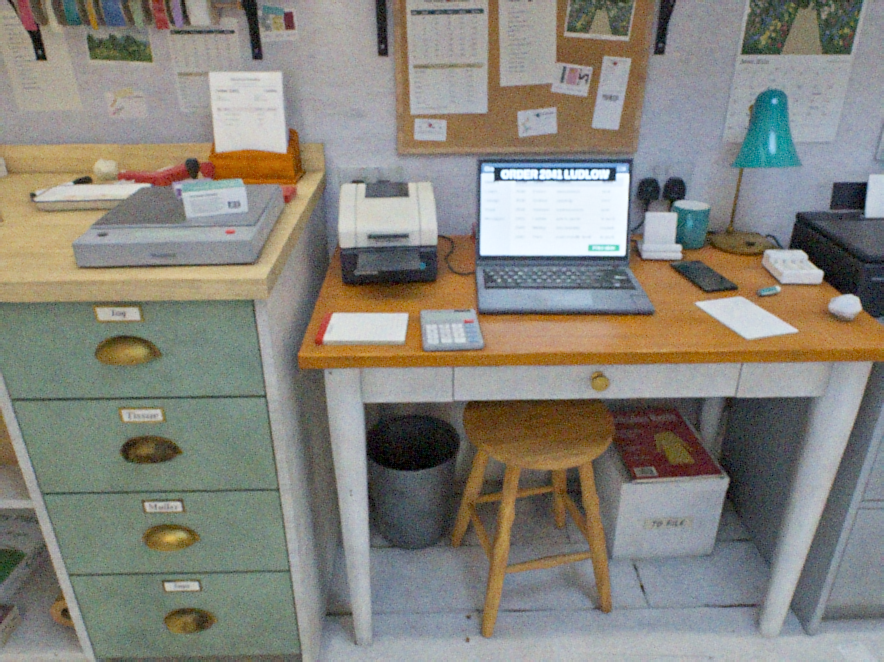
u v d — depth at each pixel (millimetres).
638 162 1621
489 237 1429
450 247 1585
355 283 1395
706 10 1480
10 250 1104
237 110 1435
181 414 1135
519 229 1426
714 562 1715
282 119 1437
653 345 1152
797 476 1344
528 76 1515
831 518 1423
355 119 1563
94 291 1004
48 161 1552
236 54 1496
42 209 1291
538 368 1202
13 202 1349
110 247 1014
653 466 1637
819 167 1636
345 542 1358
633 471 1620
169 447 1153
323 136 1578
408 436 1838
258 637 1369
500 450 1362
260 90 1421
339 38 1488
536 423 1444
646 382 1219
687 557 1730
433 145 1577
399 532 1726
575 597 1618
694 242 1558
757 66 1528
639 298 1288
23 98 1526
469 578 1671
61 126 1556
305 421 1354
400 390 1215
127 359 1058
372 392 1216
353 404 1211
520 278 1376
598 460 1805
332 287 1377
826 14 1484
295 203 1338
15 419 1133
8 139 1566
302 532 1309
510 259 1437
